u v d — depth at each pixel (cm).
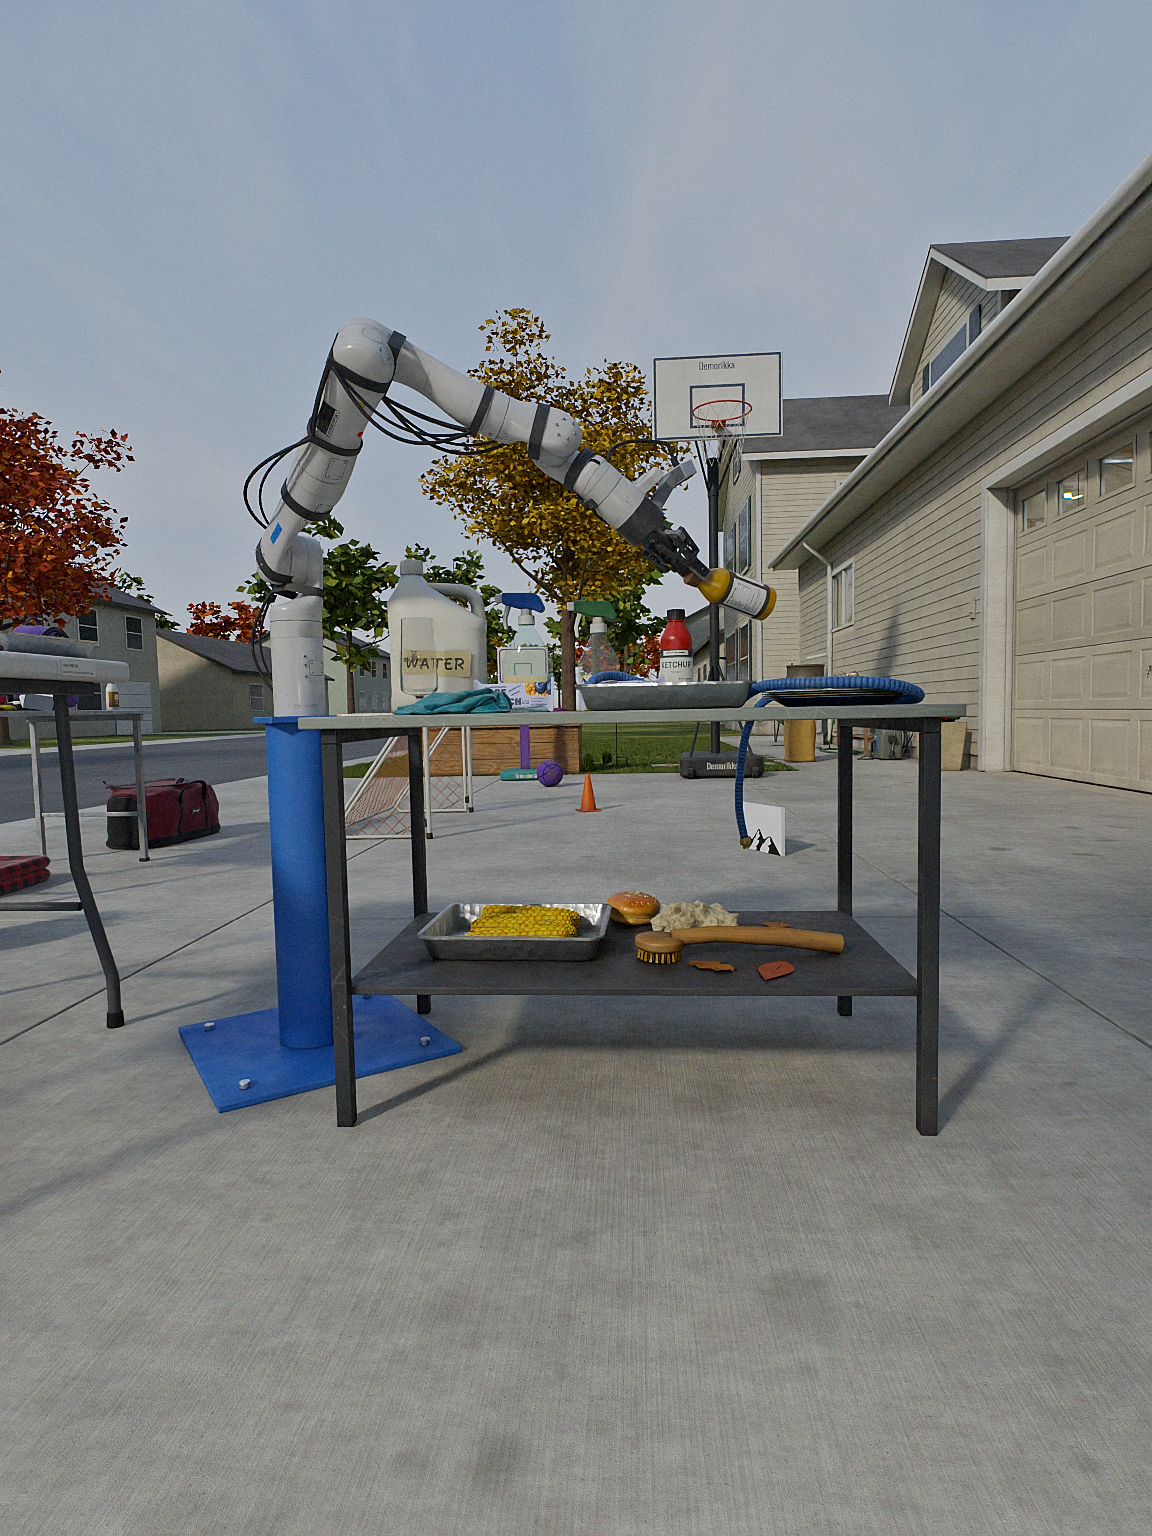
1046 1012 171.7
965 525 789.1
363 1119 132.5
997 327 593.7
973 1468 70.0
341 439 133.3
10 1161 122.1
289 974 157.3
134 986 200.8
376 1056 153.6
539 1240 101.3
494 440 141.8
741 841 180.6
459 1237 102.2
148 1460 72.4
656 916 157.1
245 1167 119.1
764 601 150.5
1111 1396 76.9
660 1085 142.2
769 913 170.3
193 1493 69.2
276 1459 72.2
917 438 822.4
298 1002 157.3
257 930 250.9
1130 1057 149.3
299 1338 86.2
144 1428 75.7
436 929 150.7
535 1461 71.5
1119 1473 69.3
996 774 728.5
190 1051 158.1
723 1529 65.2
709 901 275.9
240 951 228.8
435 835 437.3
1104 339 554.5
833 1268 95.2
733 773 745.4
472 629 162.2
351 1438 74.2
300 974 156.8
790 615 1816.1
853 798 567.2
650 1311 89.0
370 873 336.9
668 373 742.4
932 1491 68.0
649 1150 121.4
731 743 1448.4
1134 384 519.0
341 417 130.1
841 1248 98.6
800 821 460.7
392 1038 162.0
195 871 349.4
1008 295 1000.3
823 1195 109.3
